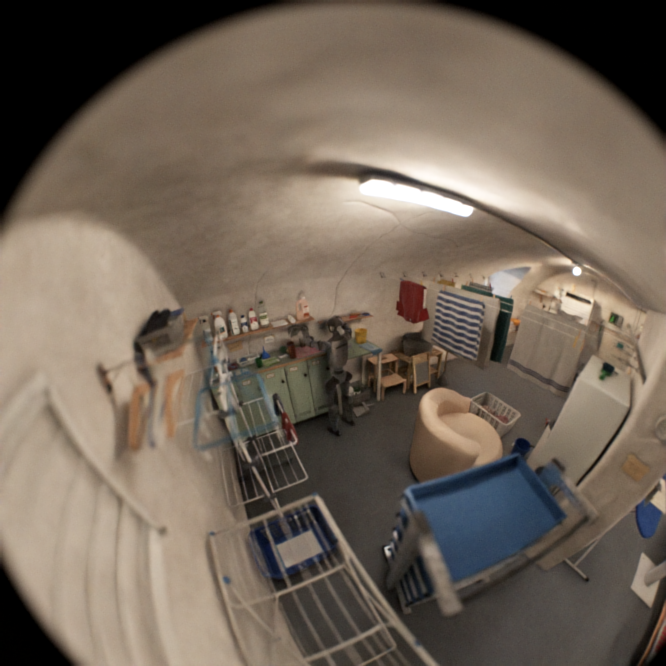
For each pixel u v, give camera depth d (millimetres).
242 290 1792
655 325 574
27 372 125
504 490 840
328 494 1962
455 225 1476
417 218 1327
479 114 113
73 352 293
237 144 279
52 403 183
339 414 2927
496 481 885
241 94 95
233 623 481
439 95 98
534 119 73
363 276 2354
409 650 846
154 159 194
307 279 2054
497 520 729
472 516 762
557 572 1065
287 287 2032
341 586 1275
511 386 3392
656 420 473
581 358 3629
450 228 1553
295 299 2221
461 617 997
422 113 155
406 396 3229
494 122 119
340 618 1069
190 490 864
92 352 385
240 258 1346
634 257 250
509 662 589
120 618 129
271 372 2213
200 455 1222
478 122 135
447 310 1804
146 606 209
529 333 1769
